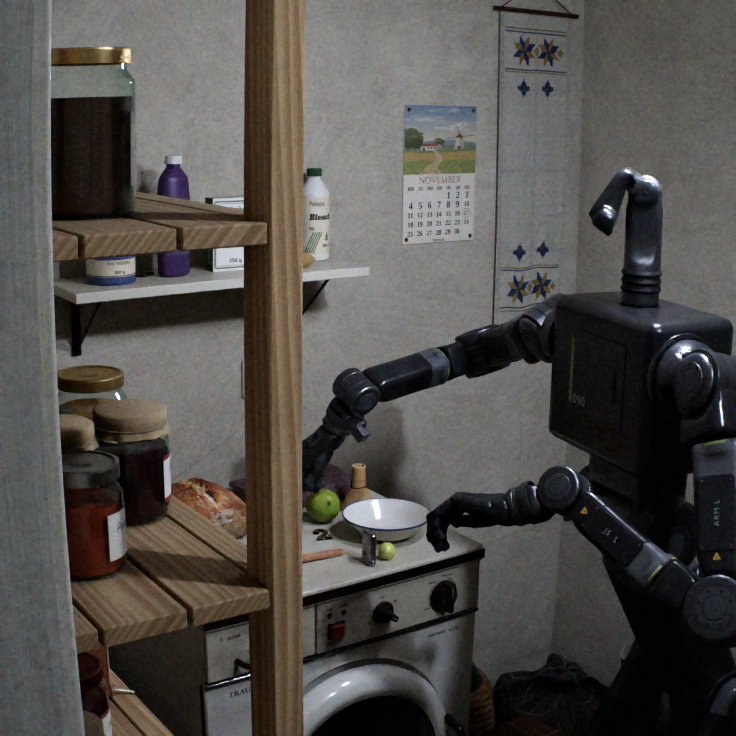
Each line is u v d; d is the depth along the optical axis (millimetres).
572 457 3187
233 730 1947
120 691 1387
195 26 2326
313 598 1975
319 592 1982
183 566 1016
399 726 2246
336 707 2010
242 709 1950
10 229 498
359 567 2075
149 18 2264
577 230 3068
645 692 2172
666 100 2752
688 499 2846
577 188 3040
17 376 513
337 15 2516
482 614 3144
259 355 941
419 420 2877
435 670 2199
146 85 2292
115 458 992
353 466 2336
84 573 971
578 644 3242
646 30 2771
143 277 2278
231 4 2363
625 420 1748
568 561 3244
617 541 1599
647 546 1575
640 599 1950
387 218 2703
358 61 2572
